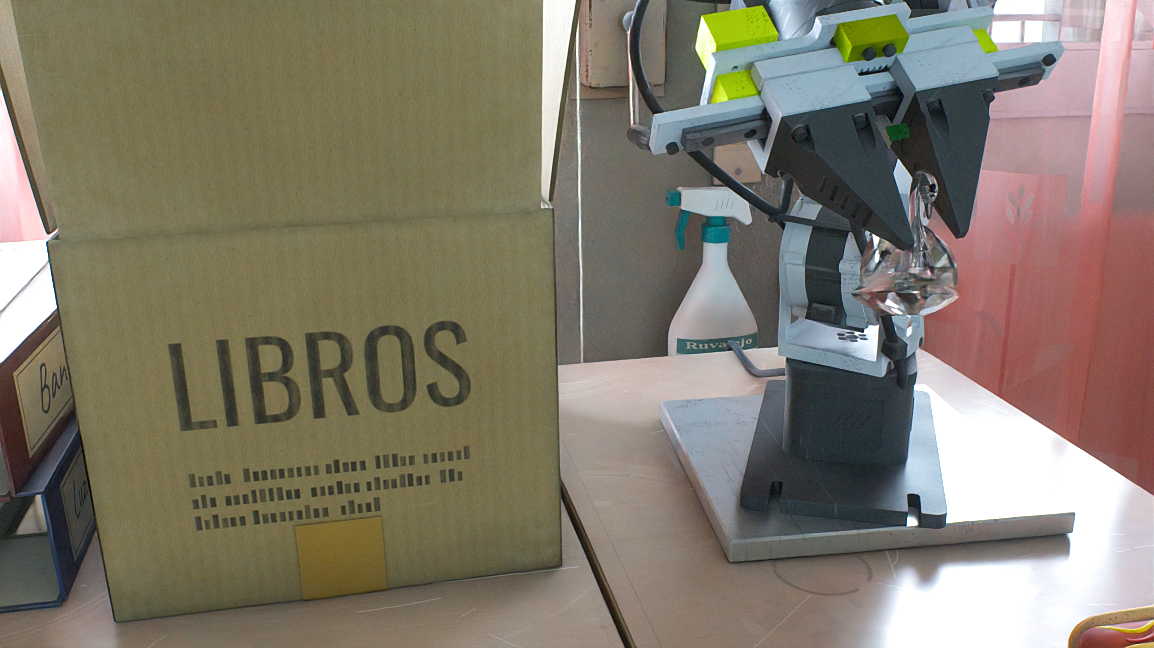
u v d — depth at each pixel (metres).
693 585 0.608
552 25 0.579
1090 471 0.741
